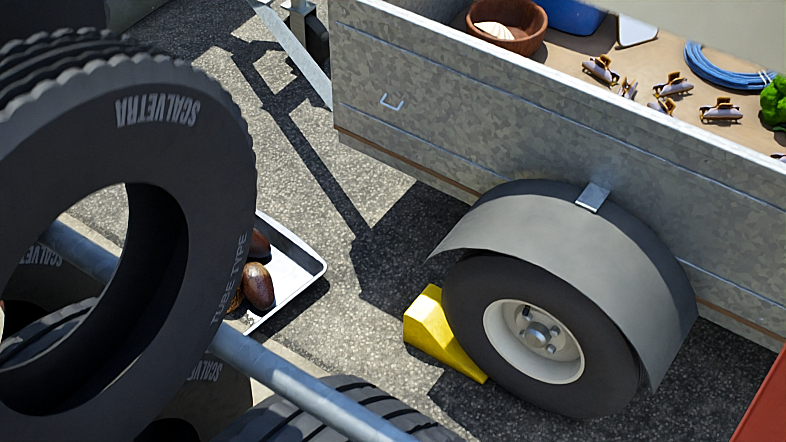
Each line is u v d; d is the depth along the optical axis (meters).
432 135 1.794
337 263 2.097
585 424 1.818
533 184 1.667
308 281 1.997
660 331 1.541
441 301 1.904
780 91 1.904
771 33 0.483
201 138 0.704
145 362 0.785
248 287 1.973
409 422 1.056
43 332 1.122
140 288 0.867
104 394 0.756
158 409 0.829
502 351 1.785
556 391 1.746
